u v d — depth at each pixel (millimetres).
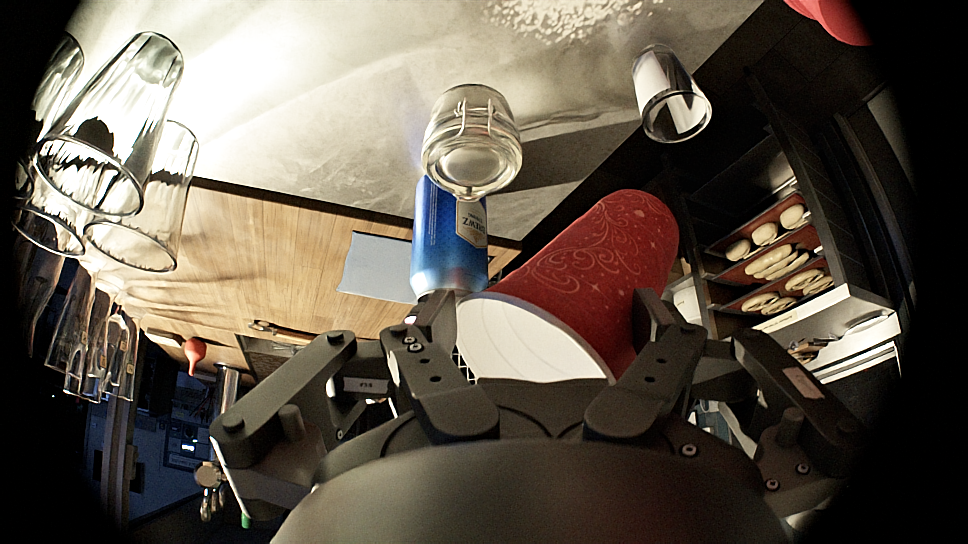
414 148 372
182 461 5610
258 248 536
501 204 450
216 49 263
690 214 1517
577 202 2081
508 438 75
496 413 71
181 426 5879
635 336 149
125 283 668
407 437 78
